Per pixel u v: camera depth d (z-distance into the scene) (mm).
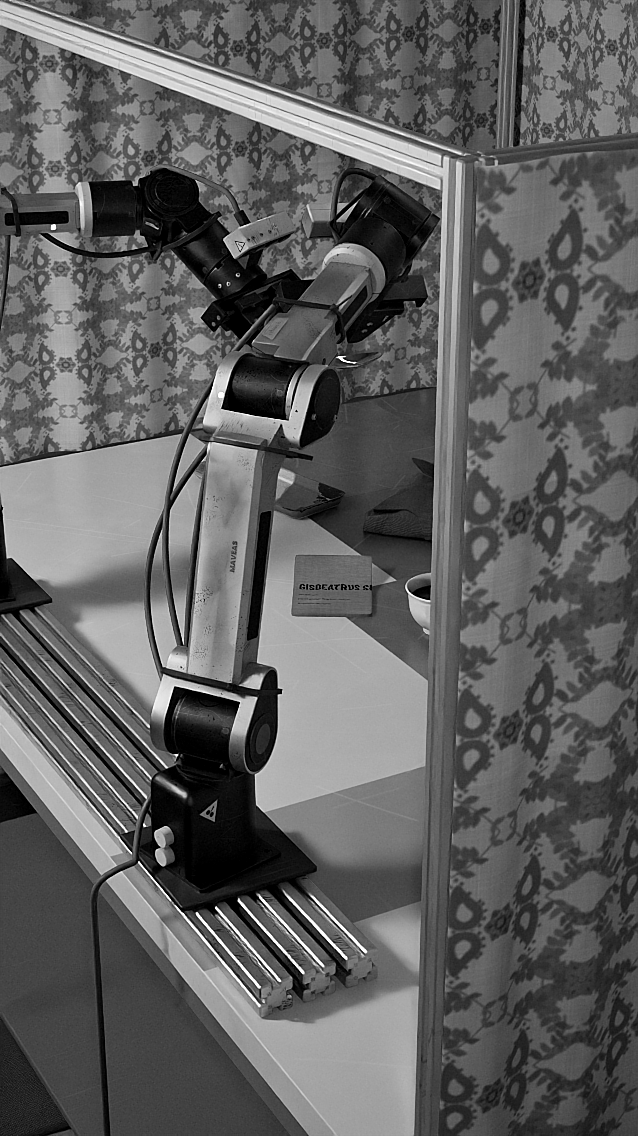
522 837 1146
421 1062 1215
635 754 1170
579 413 1043
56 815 1811
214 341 2666
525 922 1180
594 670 1116
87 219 1955
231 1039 1542
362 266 1645
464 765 1095
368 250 1648
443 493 1049
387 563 2282
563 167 978
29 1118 2519
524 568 1061
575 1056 1240
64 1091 2231
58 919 2550
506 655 1075
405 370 2861
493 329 987
